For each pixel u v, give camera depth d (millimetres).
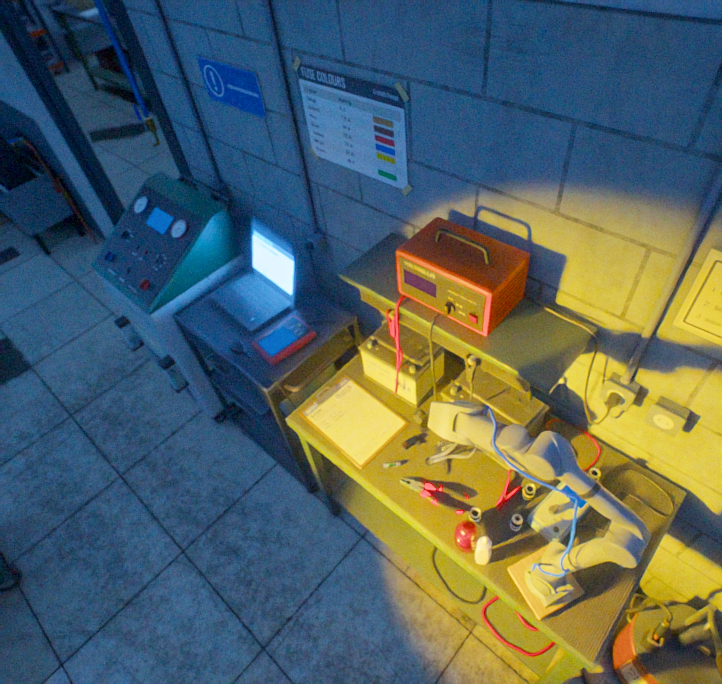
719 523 1468
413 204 1530
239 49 1640
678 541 1651
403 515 1493
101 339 3325
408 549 2030
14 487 2640
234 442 2703
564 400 1610
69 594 2250
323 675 1957
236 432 2744
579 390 1532
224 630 2095
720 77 824
